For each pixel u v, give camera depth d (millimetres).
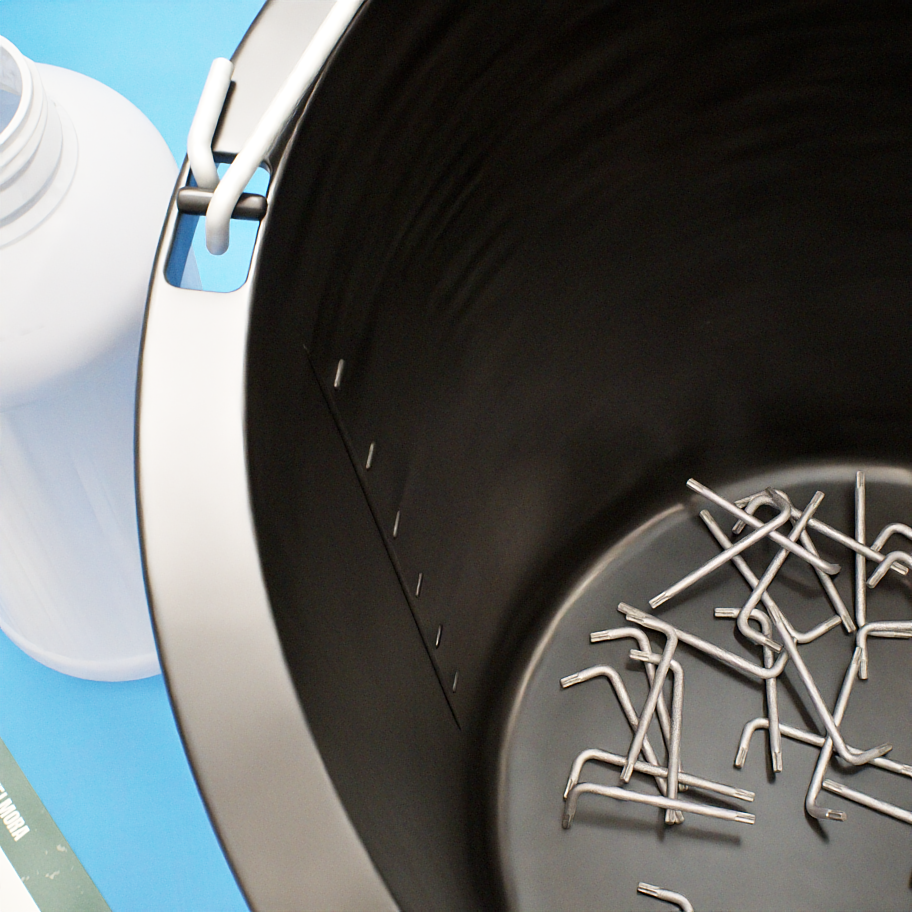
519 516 446
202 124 258
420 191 317
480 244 352
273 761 214
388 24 284
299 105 265
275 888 206
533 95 339
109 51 615
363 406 314
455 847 404
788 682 483
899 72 392
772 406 494
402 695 352
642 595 496
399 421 340
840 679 484
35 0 627
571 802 456
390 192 305
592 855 459
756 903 453
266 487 243
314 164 271
